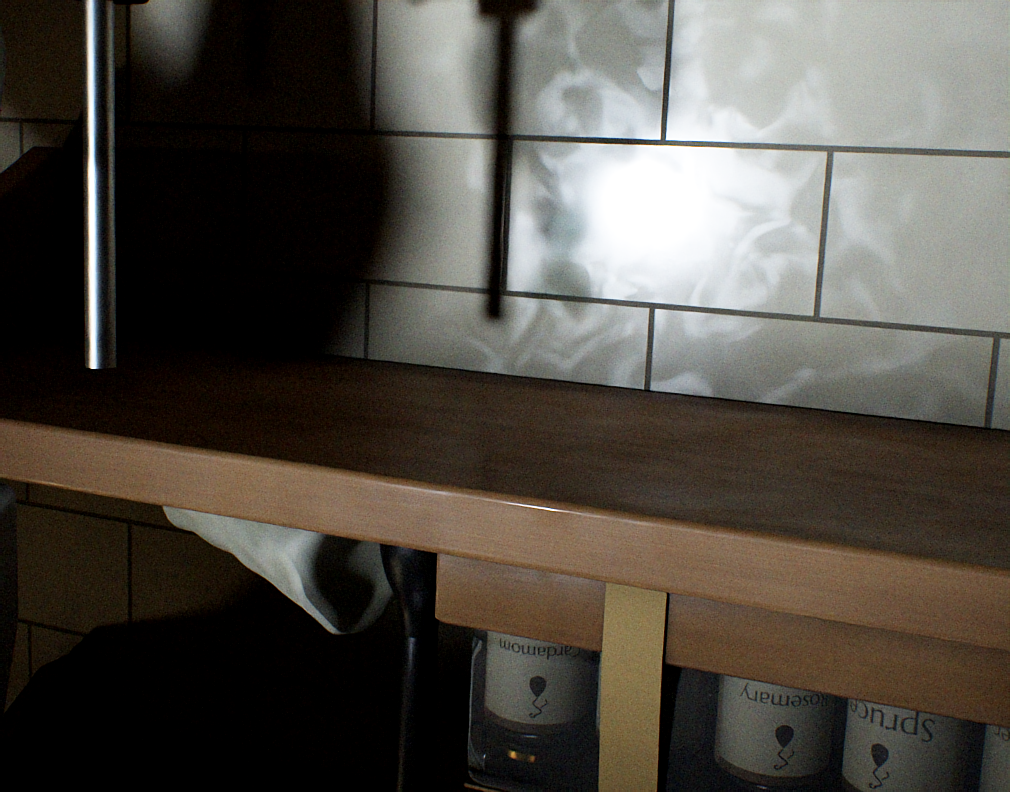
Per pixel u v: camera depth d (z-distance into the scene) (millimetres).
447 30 650
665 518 410
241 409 550
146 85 727
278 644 743
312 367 660
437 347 677
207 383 605
